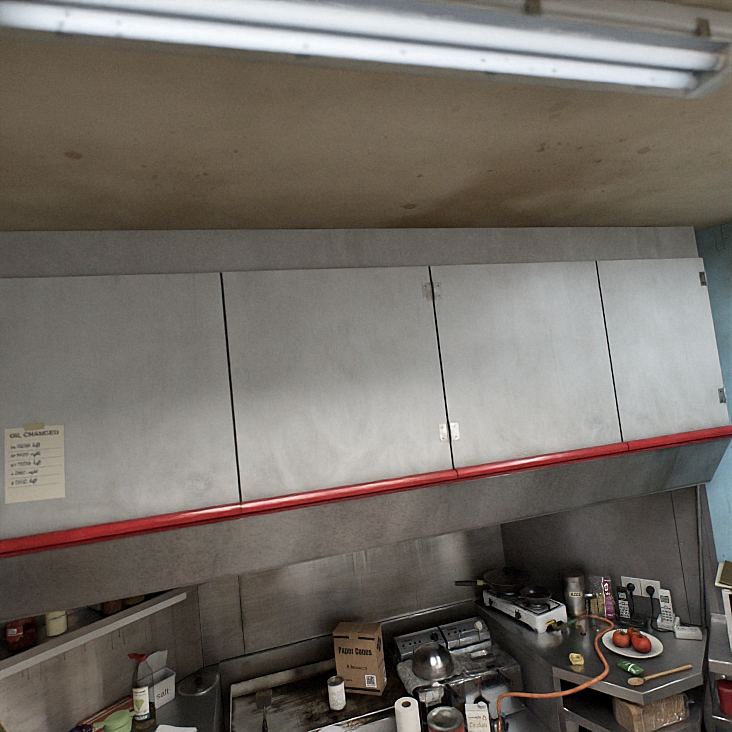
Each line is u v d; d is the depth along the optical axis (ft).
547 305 6.075
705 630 7.123
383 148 3.857
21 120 3.039
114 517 4.555
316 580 8.205
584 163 4.523
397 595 8.548
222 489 4.835
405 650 7.779
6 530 4.318
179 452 4.764
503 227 6.110
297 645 7.968
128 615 6.220
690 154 4.576
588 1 2.464
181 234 5.043
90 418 4.586
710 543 7.160
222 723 7.378
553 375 5.995
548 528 8.653
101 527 4.449
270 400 5.049
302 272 5.279
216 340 4.965
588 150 4.271
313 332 5.244
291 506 4.989
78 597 4.687
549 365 5.994
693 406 6.531
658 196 5.604
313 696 7.334
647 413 6.317
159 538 4.669
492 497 5.777
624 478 6.352
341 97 3.154
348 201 4.805
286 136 3.538
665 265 6.651
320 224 5.337
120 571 4.700
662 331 6.520
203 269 5.066
